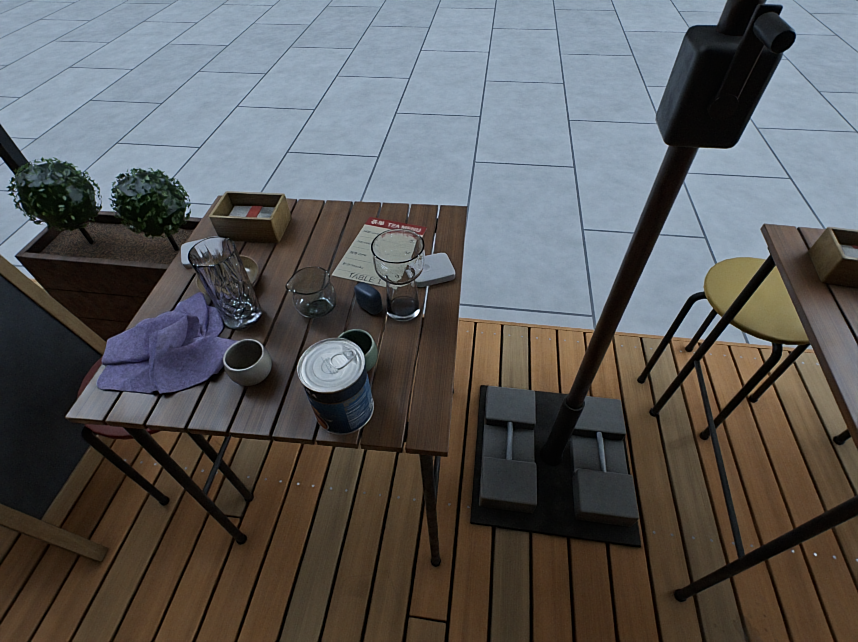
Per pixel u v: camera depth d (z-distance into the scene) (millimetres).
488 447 1357
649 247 742
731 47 498
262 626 1120
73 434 1179
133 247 1473
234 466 1388
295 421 674
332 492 1329
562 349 1644
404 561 1206
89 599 1167
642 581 1162
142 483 1209
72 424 1179
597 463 1317
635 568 1181
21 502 1059
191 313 809
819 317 778
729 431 1421
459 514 1283
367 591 1163
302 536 1253
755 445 1389
